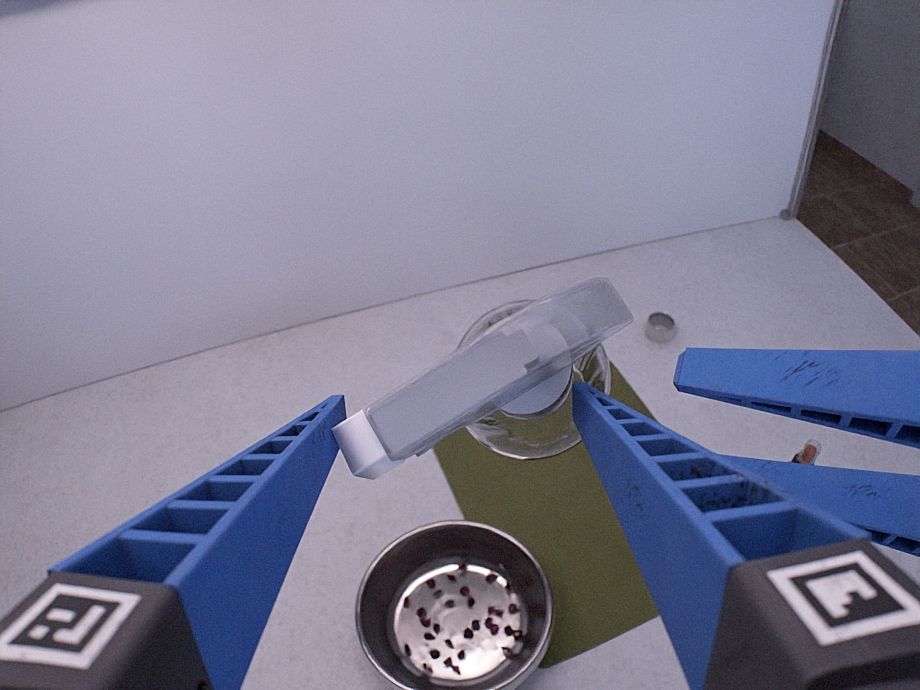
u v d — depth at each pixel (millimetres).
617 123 904
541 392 182
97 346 885
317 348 953
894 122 2711
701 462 107
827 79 918
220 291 900
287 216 851
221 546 83
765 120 975
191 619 69
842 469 185
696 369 150
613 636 597
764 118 971
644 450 113
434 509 735
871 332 900
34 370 866
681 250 1084
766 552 81
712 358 149
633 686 556
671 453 121
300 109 745
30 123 611
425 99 791
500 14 729
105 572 77
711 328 931
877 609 51
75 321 838
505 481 753
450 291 1032
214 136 729
